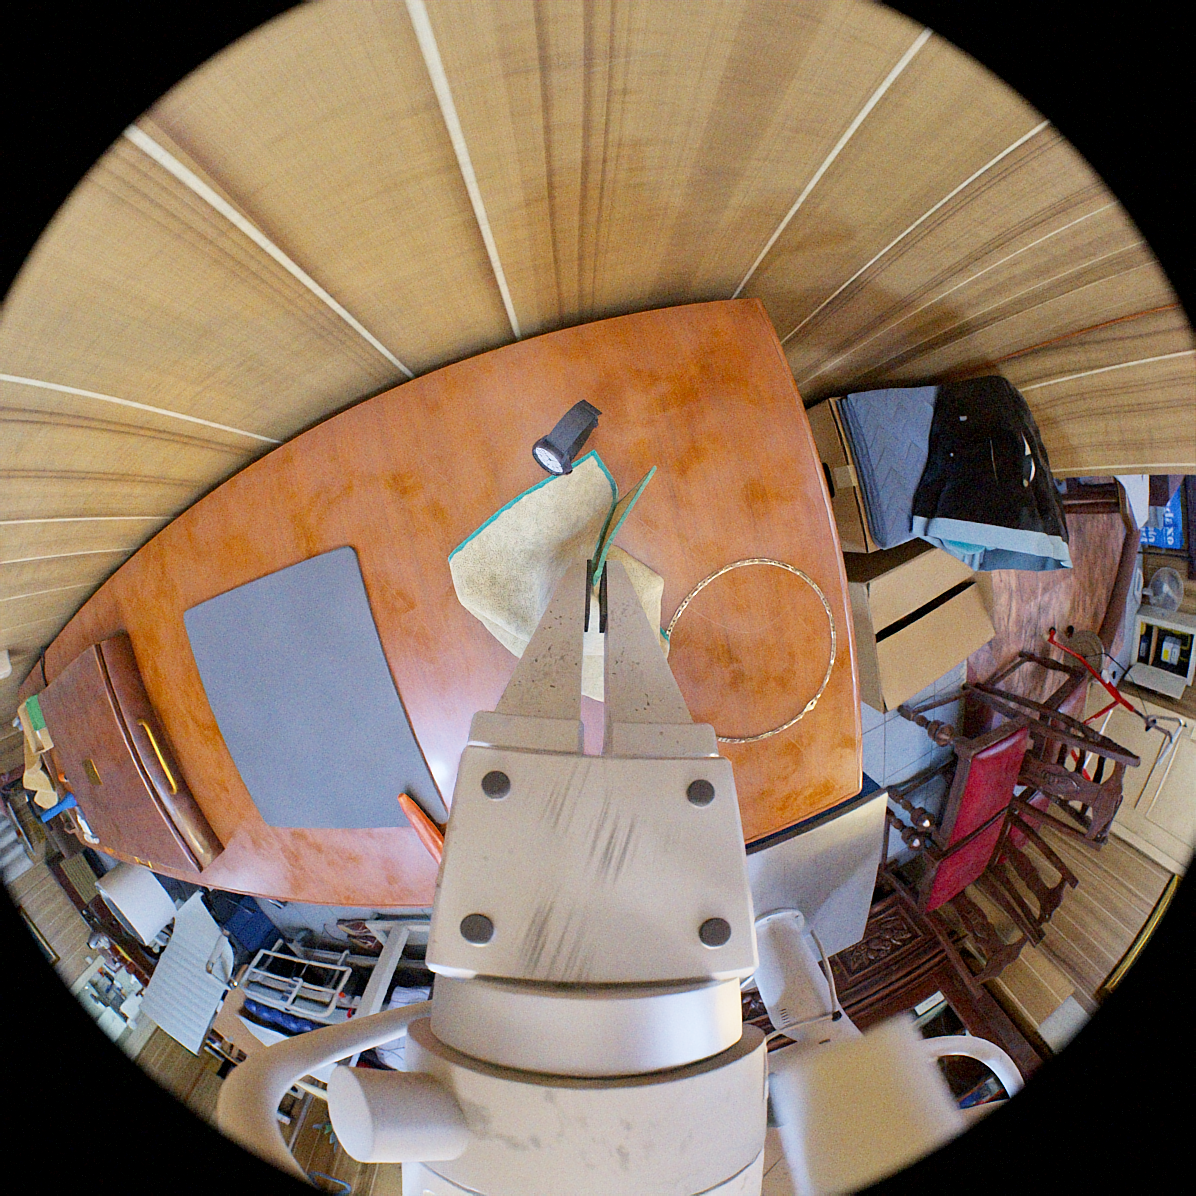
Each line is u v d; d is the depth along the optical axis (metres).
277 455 0.291
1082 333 0.280
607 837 0.071
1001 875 0.917
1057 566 0.412
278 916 1.416
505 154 0.111
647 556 0.313
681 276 0.261
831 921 0.486
